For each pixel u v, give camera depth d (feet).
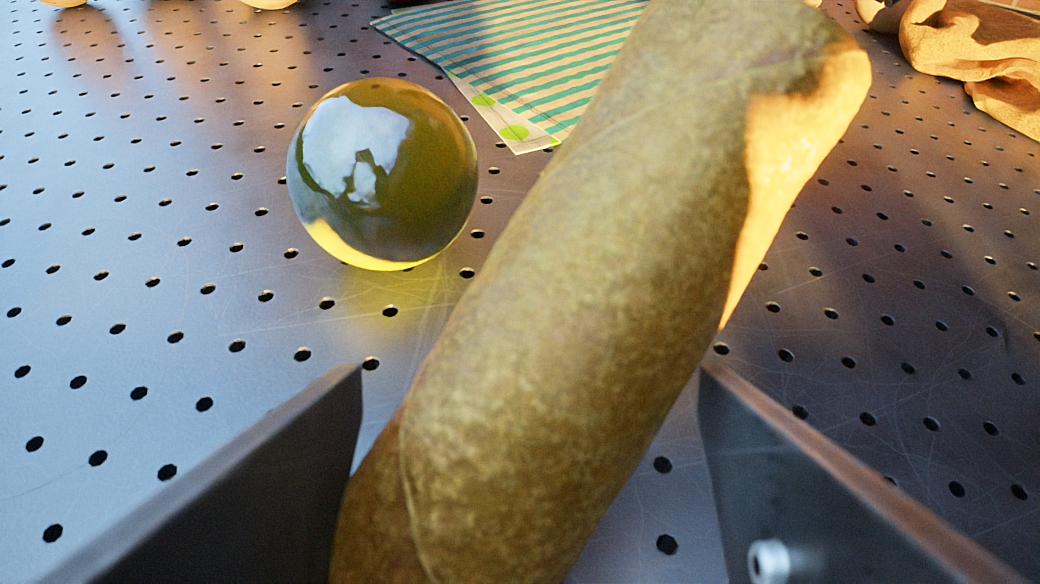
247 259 0.748
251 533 0.201
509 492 0.263
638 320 0.268
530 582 0.274
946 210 0.925
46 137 0.955
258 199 0.843
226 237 0.778
